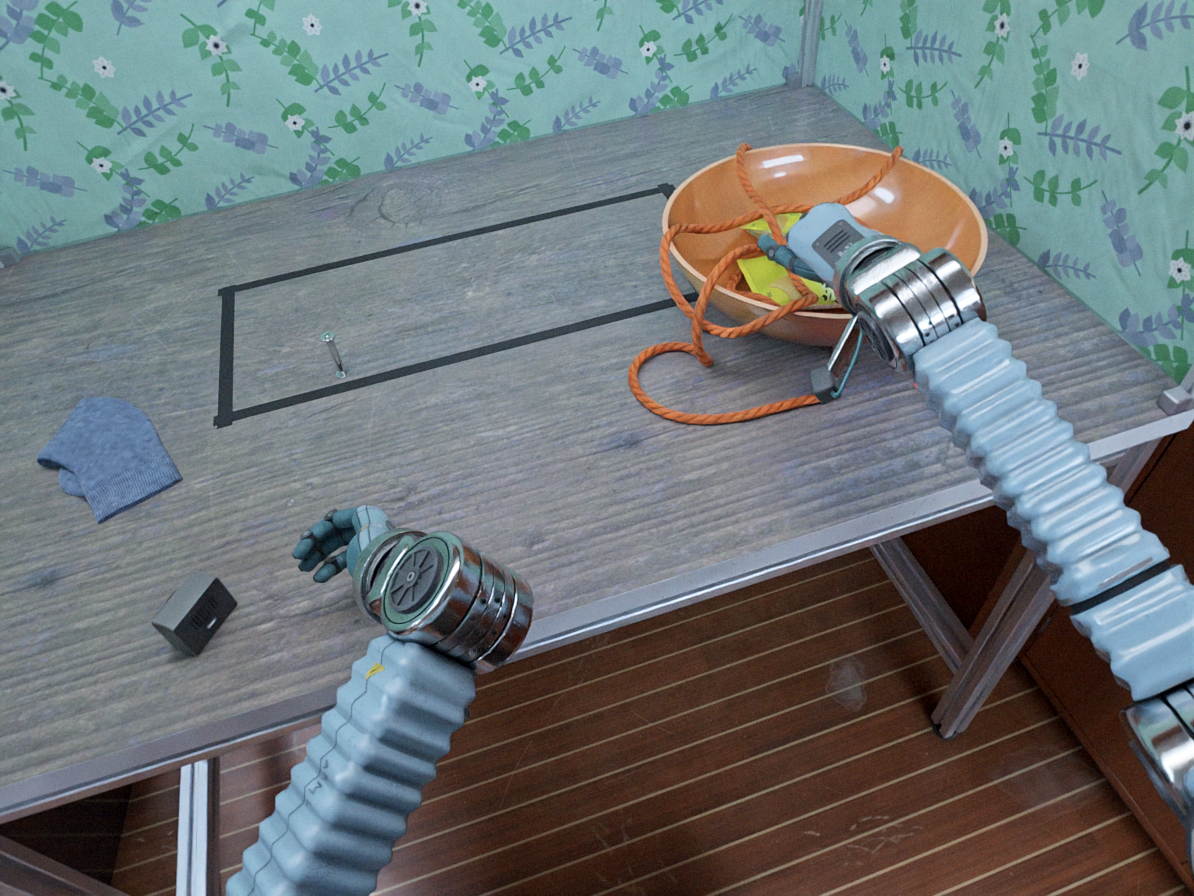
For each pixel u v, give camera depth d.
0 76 0.925
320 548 0.614
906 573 1.319
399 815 0.427
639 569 0.663
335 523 0.605
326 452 0.781
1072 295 0.859
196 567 0.697
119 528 0.734
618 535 0.688
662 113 1.221
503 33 1.072
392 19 1.017
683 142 1.154
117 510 0.742
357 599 0.501
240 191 1.111
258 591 0.675
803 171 0.924
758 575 0.720
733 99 1.237
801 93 1.235
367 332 0.905
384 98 1.084
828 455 0.732
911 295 0.523
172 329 0.937
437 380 0.841
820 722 1.383
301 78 1.033
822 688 1.424
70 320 0.966
